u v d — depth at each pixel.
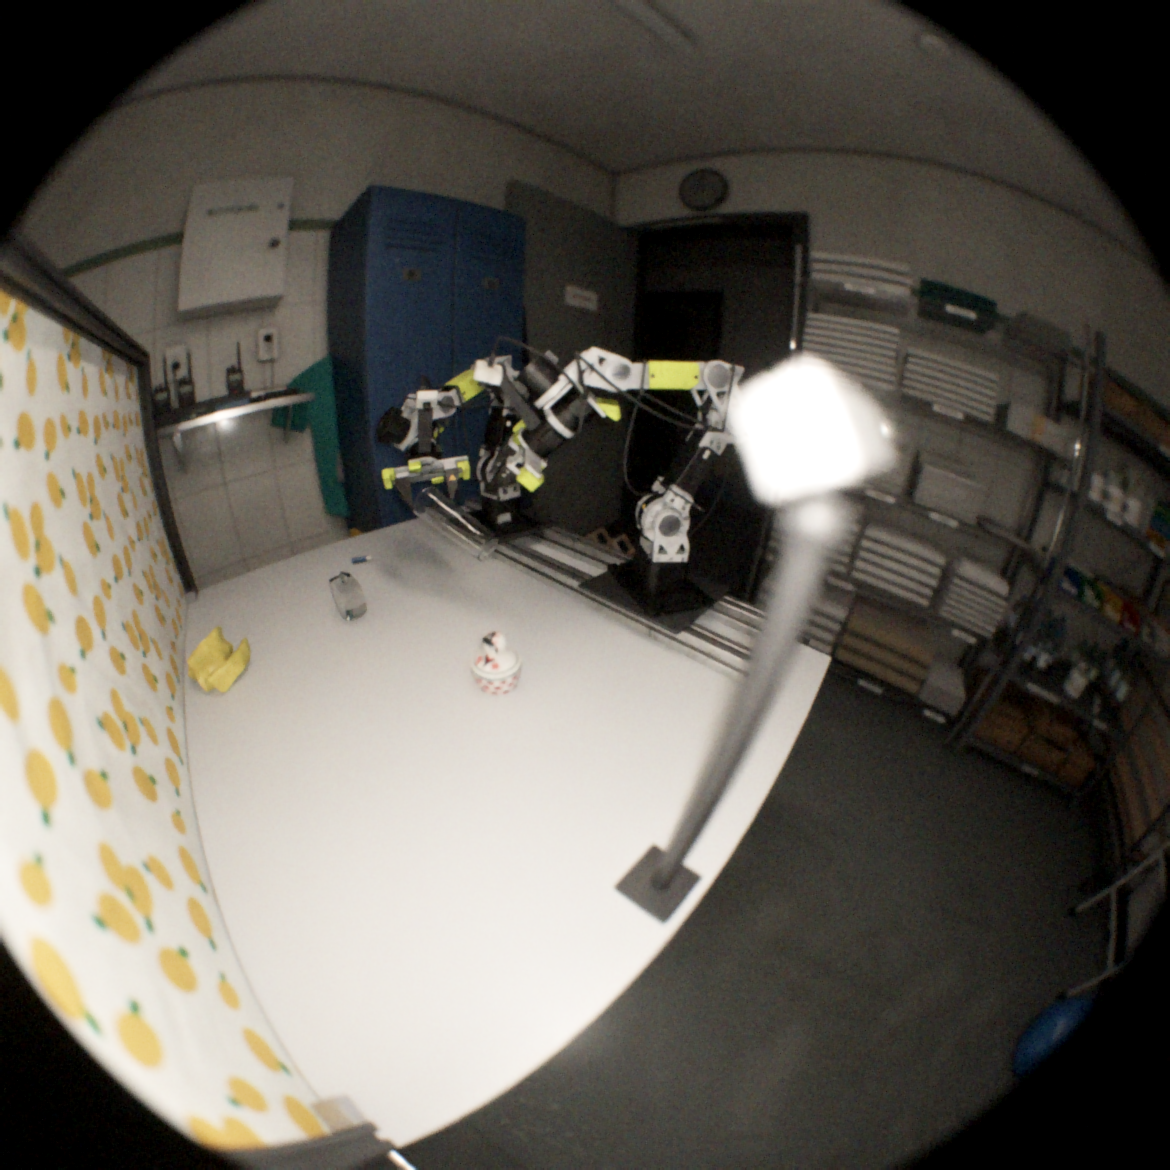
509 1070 0.143
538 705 0.506
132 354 0.312
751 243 2.346
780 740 0.451
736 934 0.726
